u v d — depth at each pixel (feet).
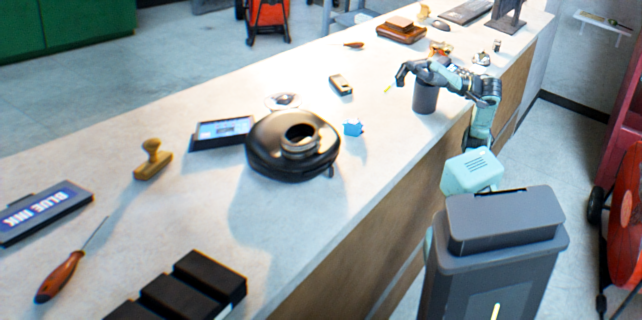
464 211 2.226
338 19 10.793
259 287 2.009
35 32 7.027
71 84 6.882
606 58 10.114
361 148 3.152
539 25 7.042
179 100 3.088
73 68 7.258
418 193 4.170
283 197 2.544
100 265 1.894
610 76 10.193
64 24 7.395
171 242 2.091
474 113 3.990
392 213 3.665
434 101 3.786
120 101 6.838
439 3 6.786
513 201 2.392
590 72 10.328
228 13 10.785
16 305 1.660
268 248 2.210
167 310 1.721
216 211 2.327
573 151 9.054
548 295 5.627
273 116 2.840
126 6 8.308
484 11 6.831
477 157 2.920
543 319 5.281
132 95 7.048
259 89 3.481
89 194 2.154
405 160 3.159
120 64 7.719
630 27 9.596
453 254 2.106
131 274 1.897
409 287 4.890
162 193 2.335
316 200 2.592
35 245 1.891
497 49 5.438
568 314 5.432
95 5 7.779
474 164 2.846
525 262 2.264
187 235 2.149
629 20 9.720
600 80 10.298
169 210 2.251
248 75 3.621
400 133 3.447
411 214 4.160
